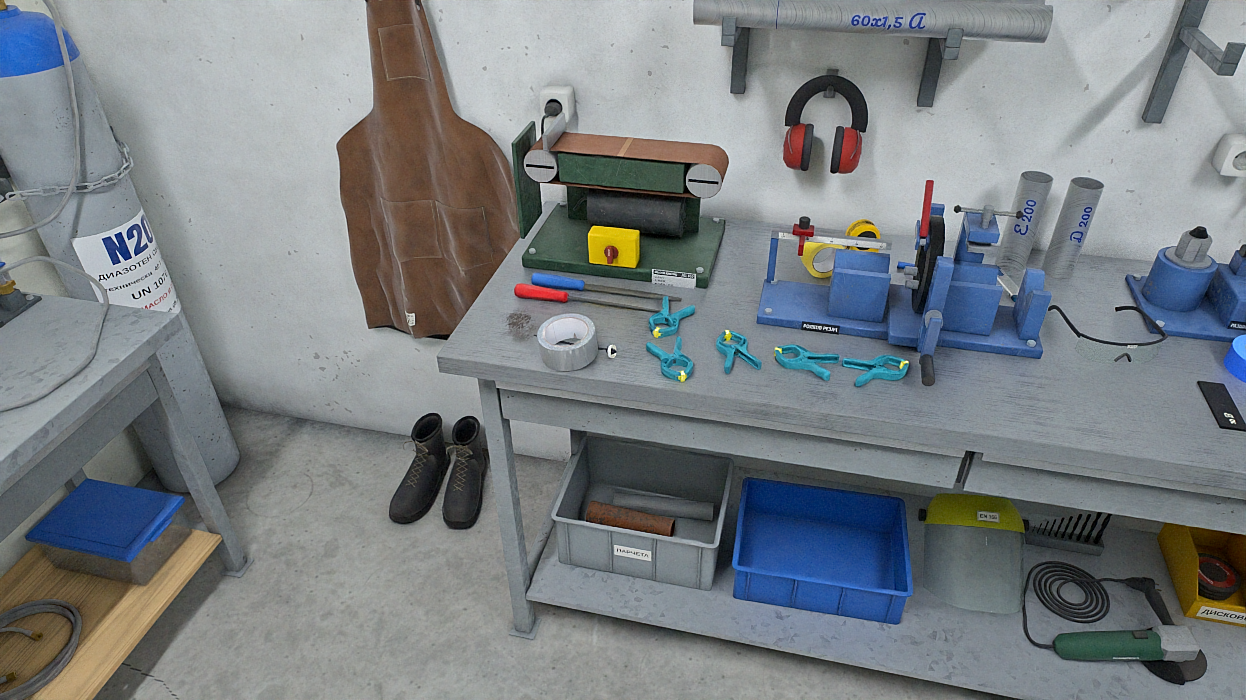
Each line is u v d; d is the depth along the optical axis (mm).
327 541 2310
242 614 2119
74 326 1771
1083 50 1555
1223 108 1556
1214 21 1479
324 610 2125
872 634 1868
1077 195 1592
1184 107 1571
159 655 2026
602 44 1766
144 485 2493
